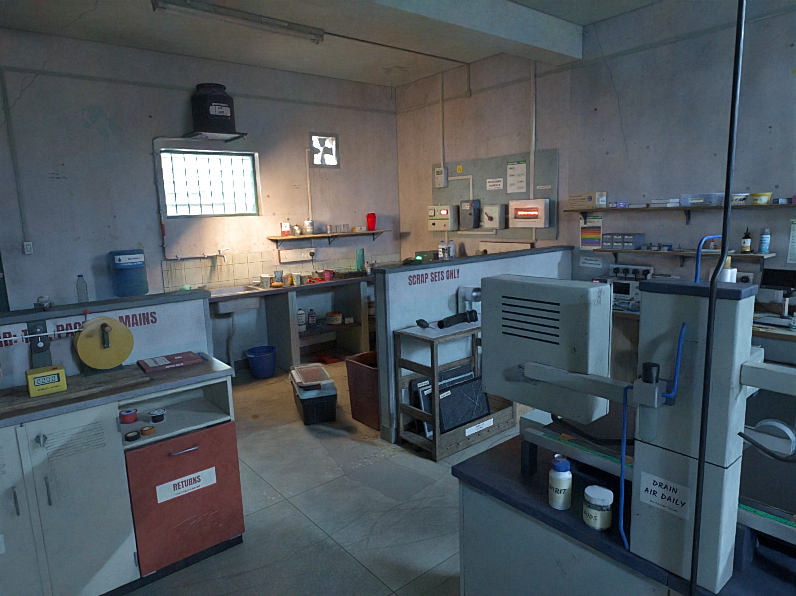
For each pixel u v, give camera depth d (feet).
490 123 16.301
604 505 4.025
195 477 7.204
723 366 3.157
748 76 10.908
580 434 4.200
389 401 10.963
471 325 10.919
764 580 3.489
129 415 7.344
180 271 15.277
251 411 13.225
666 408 3.462
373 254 19.735
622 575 3.884
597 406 4.224
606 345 4.210
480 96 16.467
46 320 6.935
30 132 12.717
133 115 14.097
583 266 14.455
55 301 13.419
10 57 12.323
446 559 7.387
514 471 5.037
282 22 12.394
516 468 5.093
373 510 8.664
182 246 15.275
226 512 7.555
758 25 10.661
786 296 10.133
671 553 3.567
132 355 7.657
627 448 4.502
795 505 3.587
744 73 10.956
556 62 13.890
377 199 19.578
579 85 13.845
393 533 8.028
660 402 3.361
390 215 20.052
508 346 4.659
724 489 3.251
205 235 15.664
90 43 13.302
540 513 4.374
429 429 10.968
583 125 13.906
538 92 14.833
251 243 16.612
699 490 3.310
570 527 4.154
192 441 7.125
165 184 15.240
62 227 13.344
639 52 12.546
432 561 7.359
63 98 13.065
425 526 8.177
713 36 11.305
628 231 13.335
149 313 7.744
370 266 17.863
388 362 10.807
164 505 6.976
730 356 3.120
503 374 4.748
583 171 14.080
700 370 3.263
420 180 19.135
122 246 14.269
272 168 16.791
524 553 4.617
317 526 8.273
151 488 6.845
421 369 10.257
